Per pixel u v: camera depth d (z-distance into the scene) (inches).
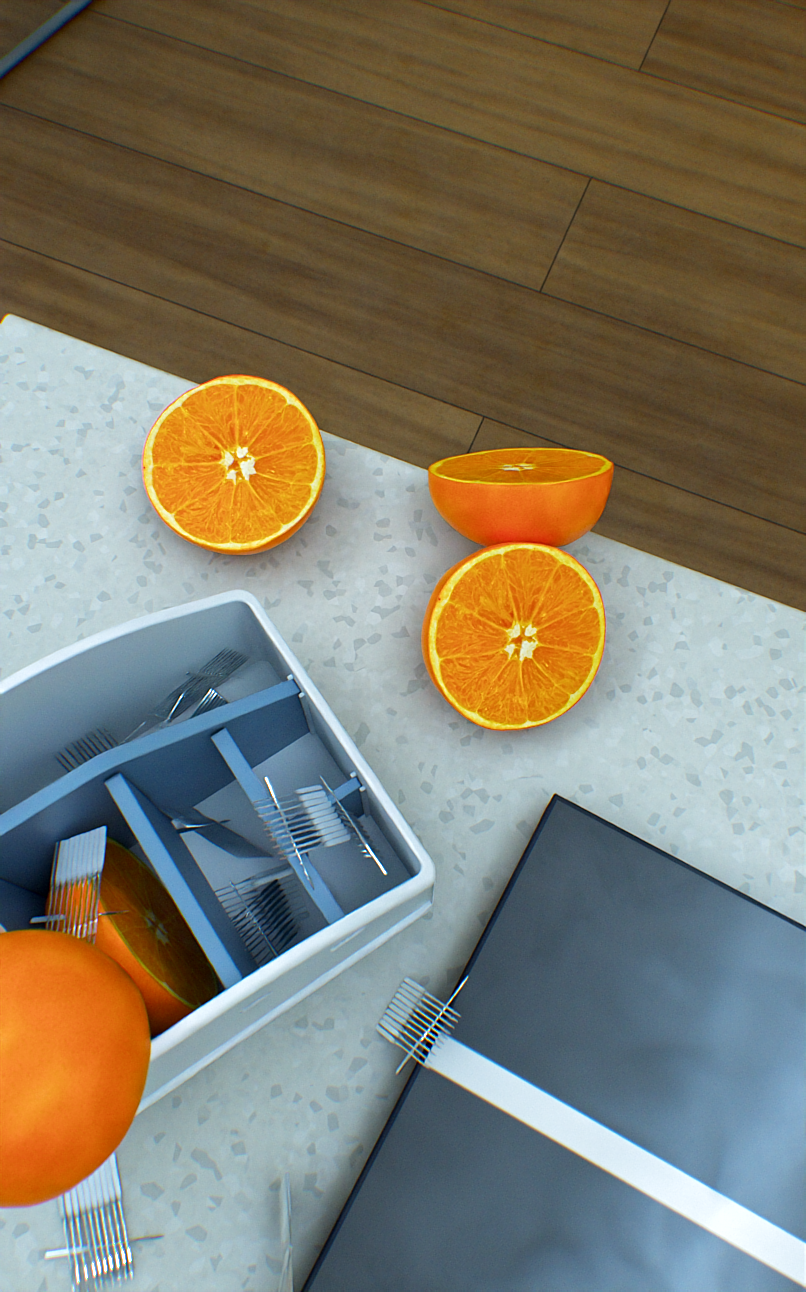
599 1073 15.81
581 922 16.48
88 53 60.76
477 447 53.08
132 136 58.96
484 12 61.68
